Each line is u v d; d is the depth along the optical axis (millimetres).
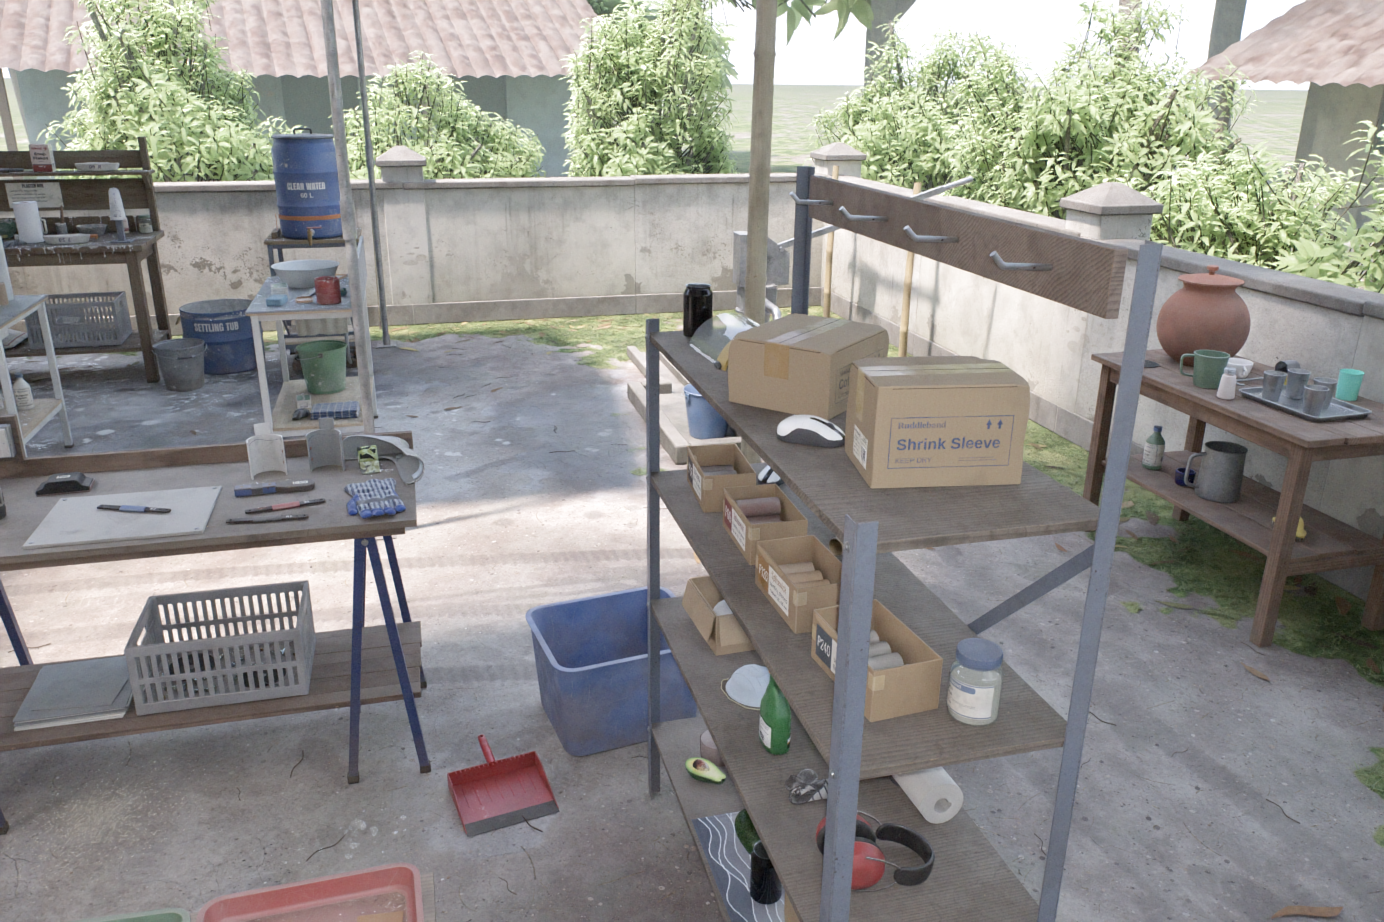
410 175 7742
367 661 2987
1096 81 7335
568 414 5994
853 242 8153
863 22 17761
